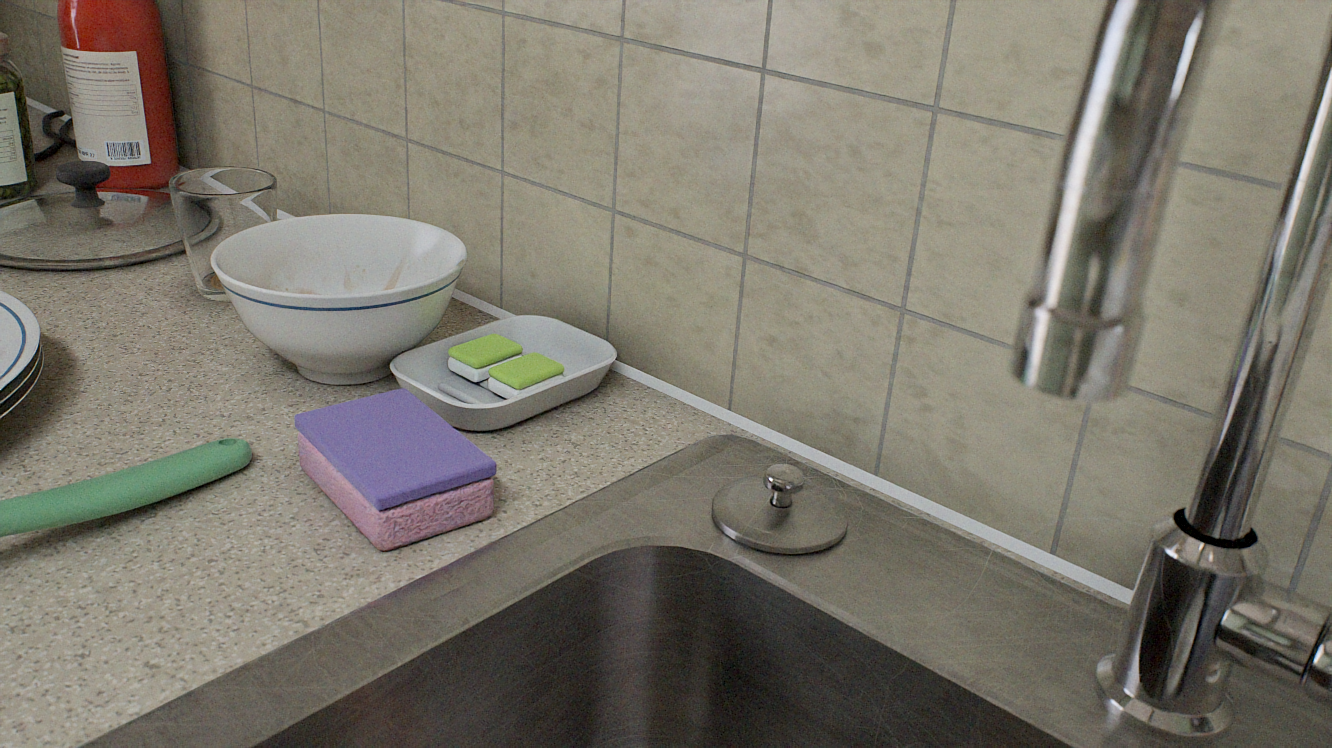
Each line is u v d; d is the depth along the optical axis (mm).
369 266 754
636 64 658
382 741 477
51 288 796
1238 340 414
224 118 980
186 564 523
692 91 636
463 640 497
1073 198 238
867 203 581
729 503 582
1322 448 470
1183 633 443
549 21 694
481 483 560
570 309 753
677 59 637
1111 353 246
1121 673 471
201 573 518
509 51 724
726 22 608
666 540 564
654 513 582
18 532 504
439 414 647
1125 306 243
